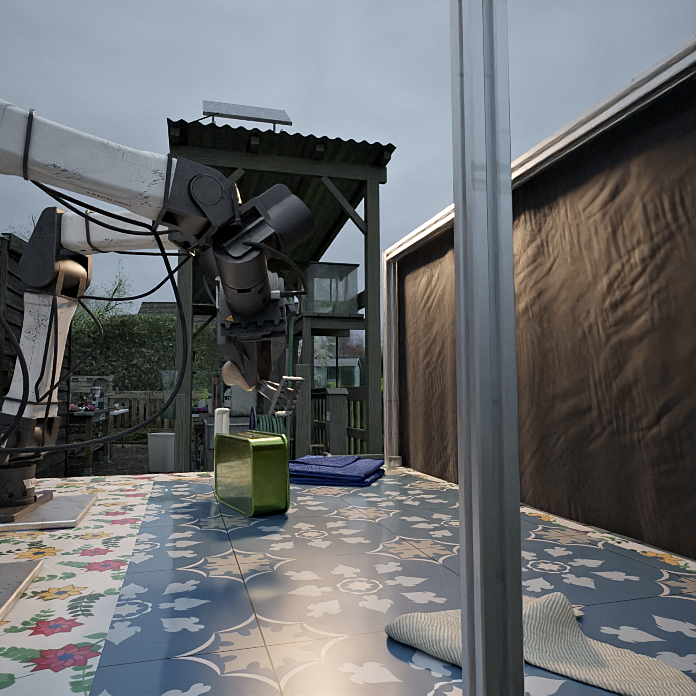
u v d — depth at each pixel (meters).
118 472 7.479
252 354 0.813
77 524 0.824
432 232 1.261
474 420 0.244
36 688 0.368
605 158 0.794
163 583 0.570
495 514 0.245
